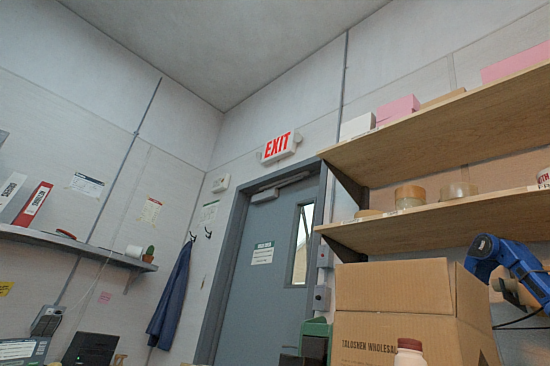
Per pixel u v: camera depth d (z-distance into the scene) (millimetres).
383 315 674
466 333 603
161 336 2347
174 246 2849
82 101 2620
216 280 2273
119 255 2265
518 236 1044
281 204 2314
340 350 703
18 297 2099
